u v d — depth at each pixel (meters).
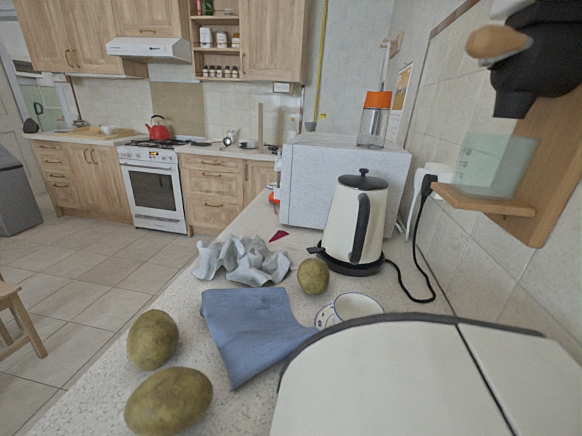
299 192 0.773
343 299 0.453
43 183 3.427
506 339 0.232
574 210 0.294
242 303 0.471
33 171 3.297
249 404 0.340
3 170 2.273
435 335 0.238
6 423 1.052
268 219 0.891
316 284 0.503
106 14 2.095
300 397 0.248
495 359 0.212
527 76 0.286
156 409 0.271
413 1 1.296
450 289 0.545
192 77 2.476
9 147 3.040
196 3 2.154
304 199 0.778
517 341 0.230
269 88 2.378
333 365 0.248
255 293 0.498
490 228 0.439
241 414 0.328
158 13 2.017
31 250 2.207
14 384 1.194
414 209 0.841
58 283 1.842
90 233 2.530
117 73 2.276
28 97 3.508
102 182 2.487
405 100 1.192
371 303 0.444
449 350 0.223
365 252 0.597
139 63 2.413
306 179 0.752
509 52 0.254
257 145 2.282
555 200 0.302
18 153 3.131
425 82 0.900
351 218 0.576
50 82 3.746
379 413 0.191
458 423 0.172
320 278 0.508
